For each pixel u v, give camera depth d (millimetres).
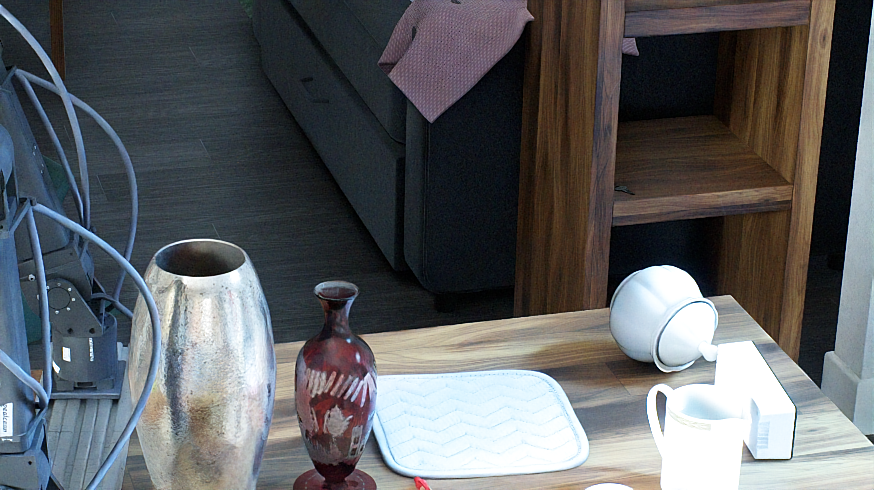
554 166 3691
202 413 1855
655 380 2231
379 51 4119
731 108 3858
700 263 4166
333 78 4466
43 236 2036
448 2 3846
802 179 3644
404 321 4062
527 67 3778
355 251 4339
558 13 3600
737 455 1989
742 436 1991
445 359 2261
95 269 4232
